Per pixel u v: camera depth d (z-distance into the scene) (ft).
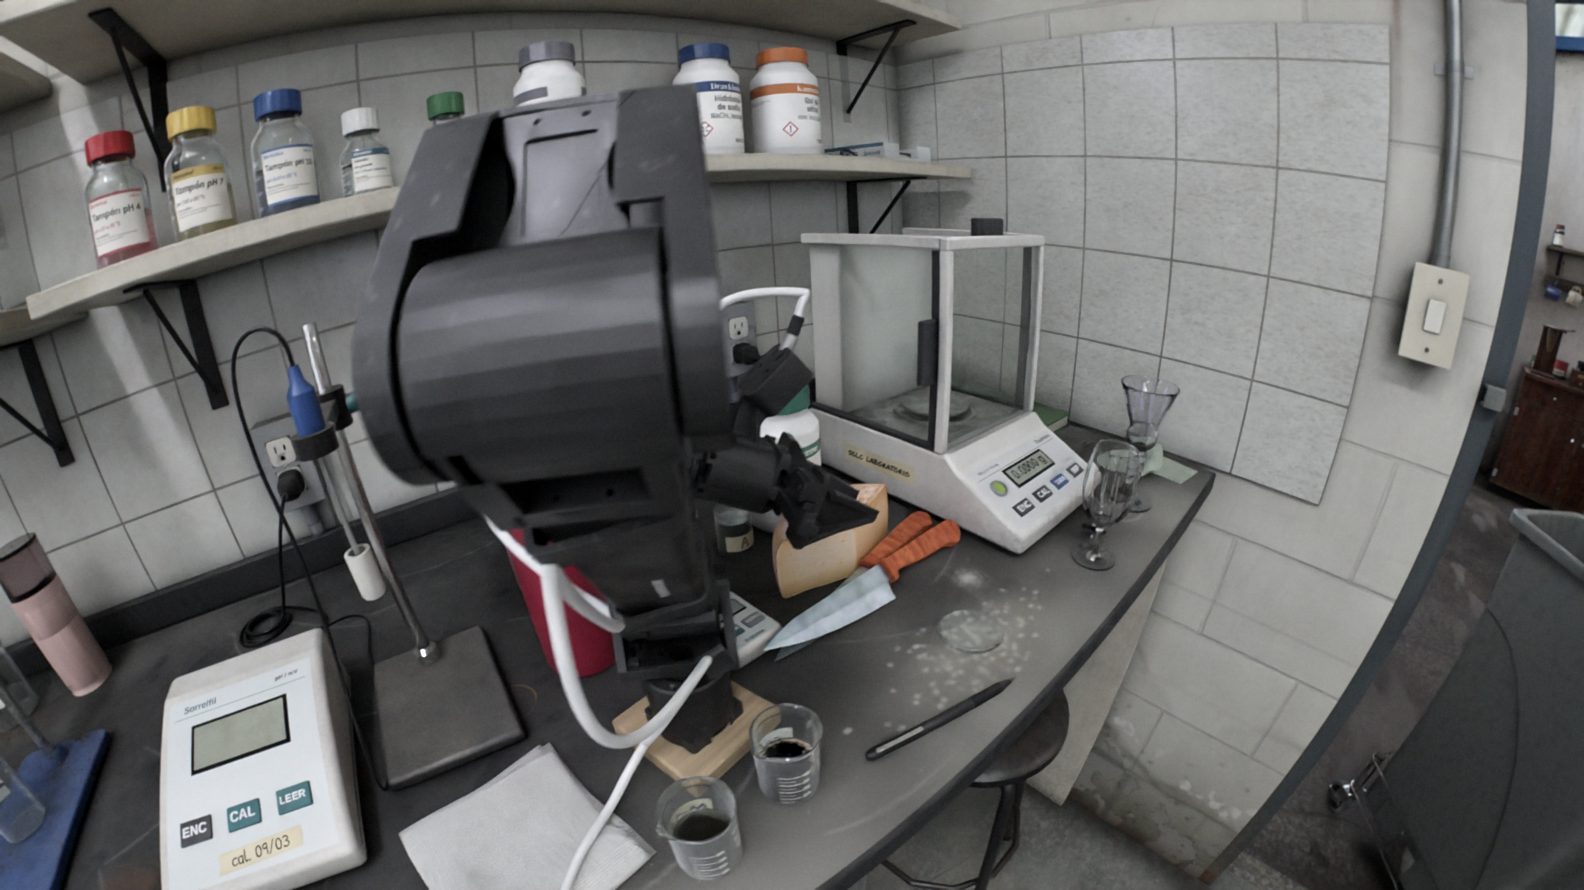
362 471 2.100
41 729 0.956
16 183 0.858
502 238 0.493
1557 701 1.034
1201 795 2.615
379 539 1.317
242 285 1.587
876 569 1.789
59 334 1.134
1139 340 2.482
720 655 1.132
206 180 1.151
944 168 2.690
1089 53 2.119
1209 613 2.475
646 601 0.920
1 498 1.056
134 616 1.488
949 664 1.459
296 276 1.715
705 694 1.160
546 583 0.594
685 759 1.184
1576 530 1.299
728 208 2.775
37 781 0.745
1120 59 2.010
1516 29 0.600
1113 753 3.186
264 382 1.745
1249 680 2.300
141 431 1.447
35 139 0.858
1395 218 1.286
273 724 1.019
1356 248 1.459
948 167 2.706
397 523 2.197
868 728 1.292
